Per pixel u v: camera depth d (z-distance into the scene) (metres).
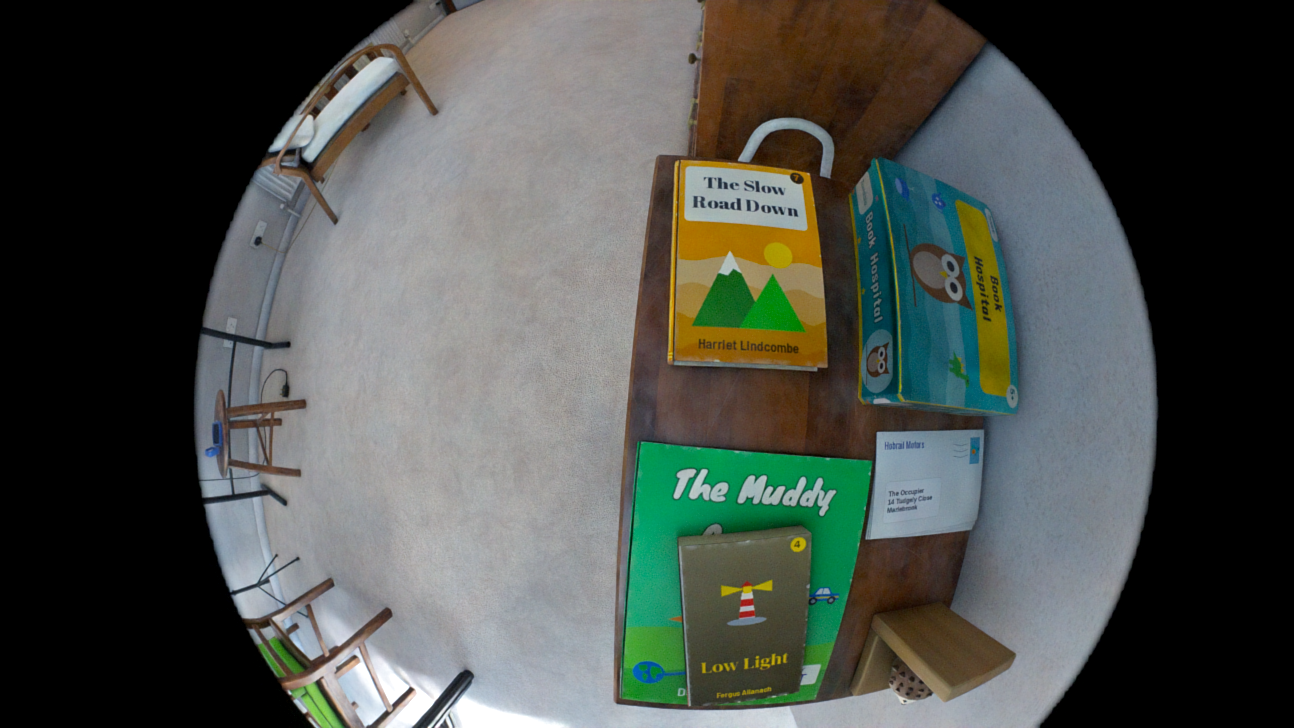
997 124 0.186
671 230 0.293
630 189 0.858
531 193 0.859
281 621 0.436
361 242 0.858
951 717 0.207
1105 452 0.124
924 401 0.222
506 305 0.847
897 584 0.282
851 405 0.288
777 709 0.807
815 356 0.265
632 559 0.275
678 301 0.267
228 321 0.516
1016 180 0.198
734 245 0.268
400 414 0.837
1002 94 0.142
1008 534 0.240
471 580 0.822
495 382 0.840
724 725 0.805
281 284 0.857
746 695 0.247
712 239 0.269
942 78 0.216
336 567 0.817
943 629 0.224
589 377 0.841
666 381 0.289
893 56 0.222
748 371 0.289
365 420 0.836
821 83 0.319
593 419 0.837
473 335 0.844
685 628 0.251
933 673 0.169
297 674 0.266
